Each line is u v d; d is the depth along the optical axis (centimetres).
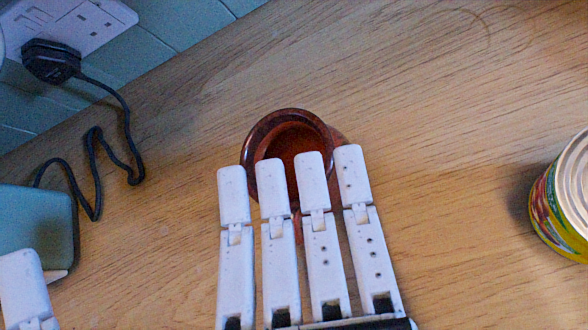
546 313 25.5
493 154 29.3
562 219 18.9
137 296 41.2
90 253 46.1
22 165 57.1
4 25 37.0
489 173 29.1
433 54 33.3
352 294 31.3
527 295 26.2
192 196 41.3
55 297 46.8
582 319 24.6
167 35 44.5
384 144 33.3
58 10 36.8
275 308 14.8
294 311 14.4
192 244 39.7
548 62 29.2
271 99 39.9
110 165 48.5
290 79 39.5
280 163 18.1
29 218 42.3
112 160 46.4
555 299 25.5
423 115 32.4
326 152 25.6
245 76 42.3
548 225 22.5
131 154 47.3
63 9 36.8
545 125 28.2
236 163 39.8
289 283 15.1
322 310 15.0
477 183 29.2
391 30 35.7
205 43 46.4
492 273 27.4
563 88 28.3
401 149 32.5
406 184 31.6
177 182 42.8
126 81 50.5
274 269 15.7
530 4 30.8
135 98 49.6
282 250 16.2
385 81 34.7
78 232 48.0
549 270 26.0
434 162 31.0
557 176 18.7
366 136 34.2
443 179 30.4
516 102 29.5
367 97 35.1
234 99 42.1
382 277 14.7
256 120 40.1
